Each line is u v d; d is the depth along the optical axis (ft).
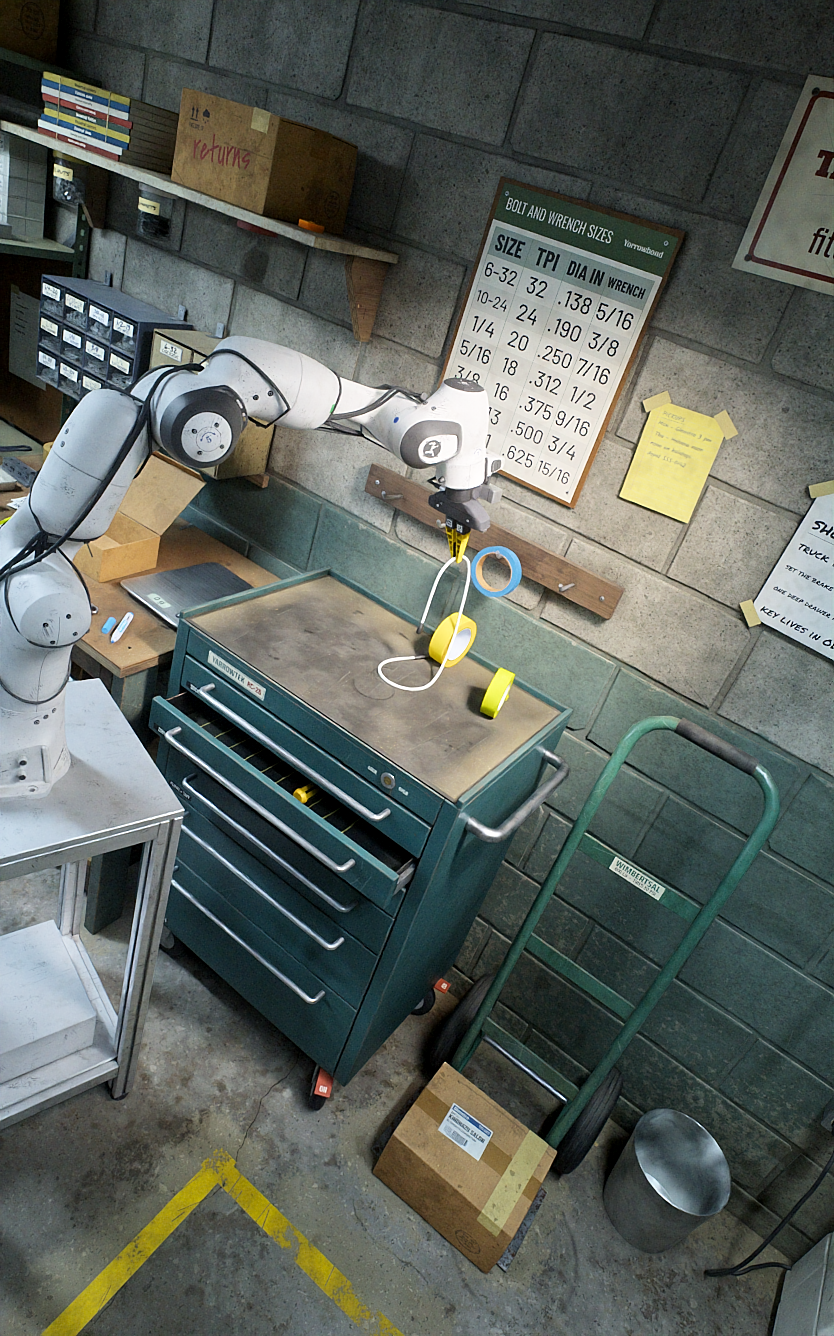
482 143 4.967
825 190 4.054
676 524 4.939
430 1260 5.254
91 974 5.814
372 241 5.548
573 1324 5.168
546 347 5.045
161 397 3.495
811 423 4.385
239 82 5.786
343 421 6.112
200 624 5.113
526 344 5.110
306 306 6.013
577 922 6.158
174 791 5.686
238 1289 4.821
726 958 5.548
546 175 4.795
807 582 4.590
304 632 5.403
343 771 4.682
